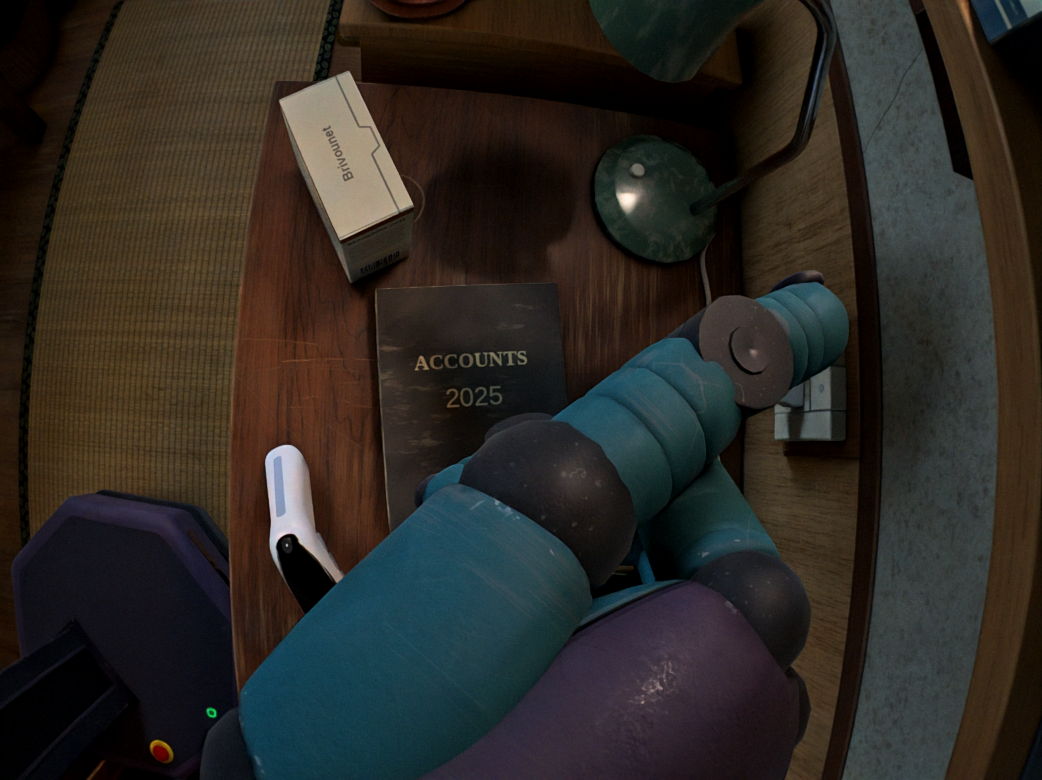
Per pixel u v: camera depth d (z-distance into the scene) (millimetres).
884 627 405
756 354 84
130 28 1145
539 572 62
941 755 312
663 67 366
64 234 1100
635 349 612
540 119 608
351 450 550
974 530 331
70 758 576
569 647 60
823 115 494
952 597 341
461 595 58
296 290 548
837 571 468
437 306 552
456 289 557
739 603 67
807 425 490
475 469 73
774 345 86
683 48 350
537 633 59
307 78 1240
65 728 617
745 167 638
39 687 625
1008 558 132
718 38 347
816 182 513
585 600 65
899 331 417
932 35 193
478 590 59
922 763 328
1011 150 131
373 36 544
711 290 634
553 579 62
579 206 610
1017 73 139
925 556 374
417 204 576
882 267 435
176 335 1153
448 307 554
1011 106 135
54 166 1099
